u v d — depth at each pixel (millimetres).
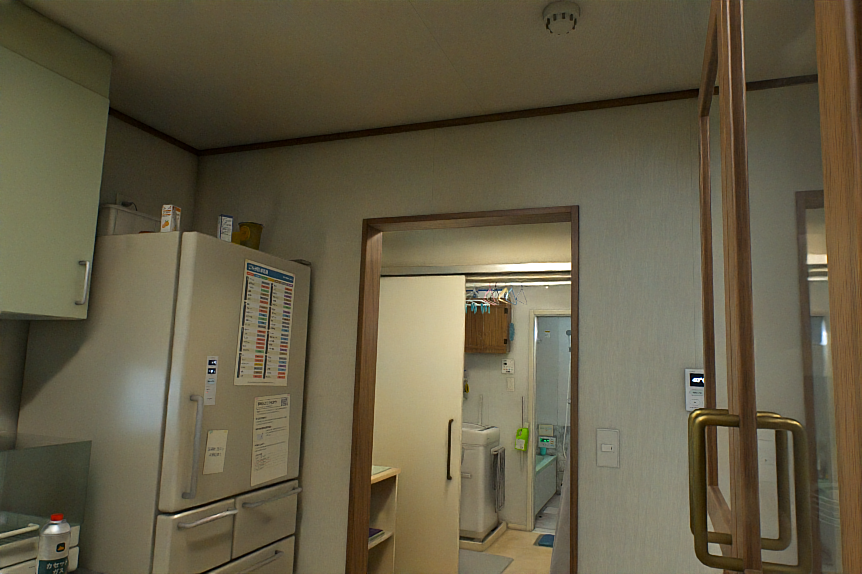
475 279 3764
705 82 827
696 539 514
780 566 380
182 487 1723
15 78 1601
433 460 3649
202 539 1795
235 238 2342
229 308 1922
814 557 294
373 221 2367
